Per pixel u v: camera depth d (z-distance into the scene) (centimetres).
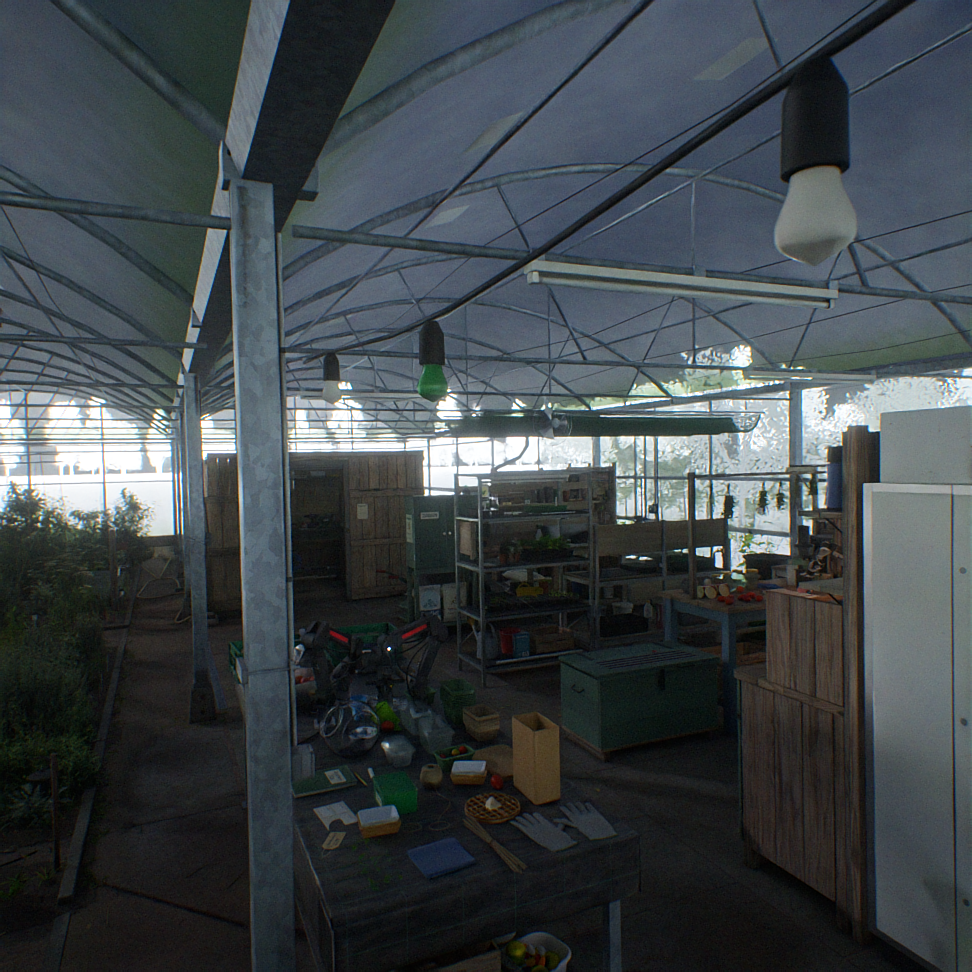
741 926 300.2
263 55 134.4
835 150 41.5
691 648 517.7
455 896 194.1
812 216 41.5
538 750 238.6
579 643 763.6
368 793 250.0
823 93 41.5
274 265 186.9
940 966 257.6
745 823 343.6
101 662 731.0
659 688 477.7
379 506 1041.4
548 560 663.5
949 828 252.3
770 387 818.8
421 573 789.2
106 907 323.6
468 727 301.4
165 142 219.0
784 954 283.6
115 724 553.7
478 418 701.5
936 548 252.5
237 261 183.2
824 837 302.0
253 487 185.9
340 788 253.9
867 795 280.8
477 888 196.8
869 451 290.3
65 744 458.0
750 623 796.8
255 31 132.7
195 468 552.2
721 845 362.4
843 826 293.9
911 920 266.7
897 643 267.0
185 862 357.9
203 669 557.8
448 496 795.8
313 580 1227.4
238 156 177.4
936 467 253.6
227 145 181.7
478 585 823.2
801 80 42.2
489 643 650.3
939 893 256.7
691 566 528.0
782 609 317.5
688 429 761.4
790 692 315.4
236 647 403.6
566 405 1212.6
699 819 388.5
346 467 1020.9
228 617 938.7
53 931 307.8
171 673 687.0
